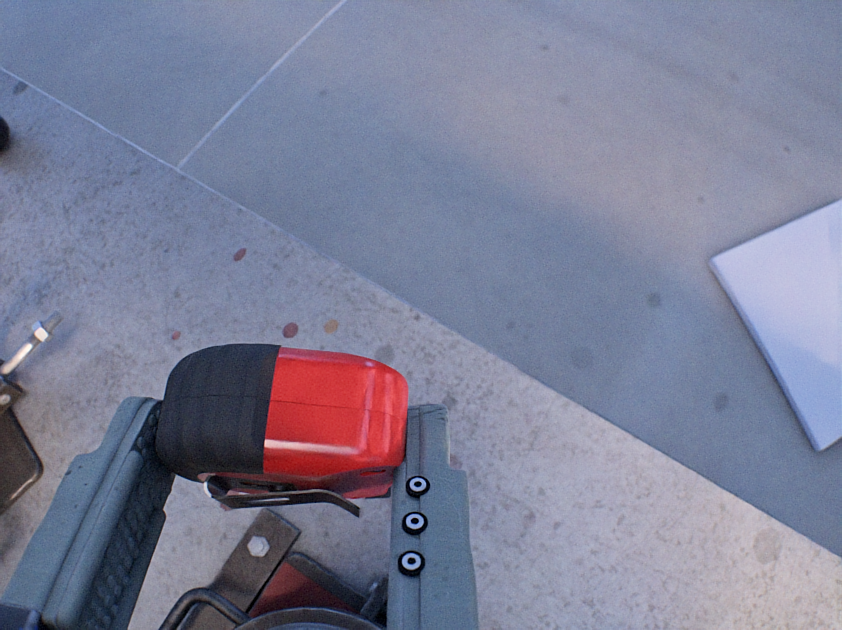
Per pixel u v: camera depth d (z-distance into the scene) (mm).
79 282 372
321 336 358
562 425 338
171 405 136
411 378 348
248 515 318
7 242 384
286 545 306
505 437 335
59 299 367
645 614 297
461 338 357
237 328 360
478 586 305
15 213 393
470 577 108
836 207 1340
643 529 315
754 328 1216
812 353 1193
